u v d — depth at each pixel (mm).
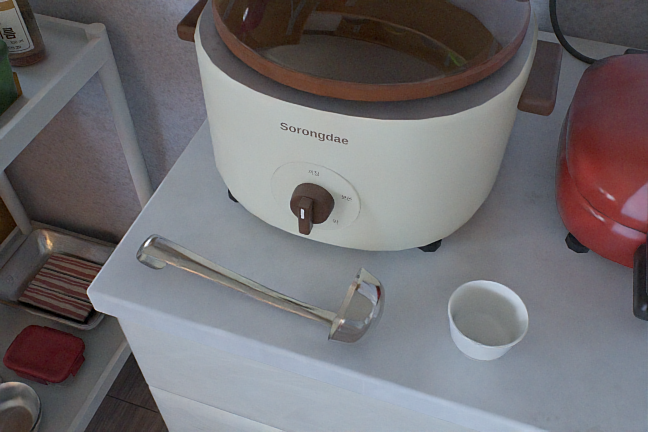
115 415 1302
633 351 459
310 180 448
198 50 451
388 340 463
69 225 1457
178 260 481
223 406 609
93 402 1173
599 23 713
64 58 923
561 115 632
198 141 603
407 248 501
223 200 553
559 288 495
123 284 494
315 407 539
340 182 440
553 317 477
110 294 488
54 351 1195
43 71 902
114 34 969
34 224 1444
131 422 1292
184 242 522
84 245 1383
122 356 1241
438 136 407
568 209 500
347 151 417
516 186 567
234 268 505
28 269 1380
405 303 485
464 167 442
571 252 518
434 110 404
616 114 484
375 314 425
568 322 475
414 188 441
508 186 567
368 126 400
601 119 486
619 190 451
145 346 562
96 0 931
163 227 532
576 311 481
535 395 436
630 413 428
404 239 484
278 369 507
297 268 506
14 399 1161
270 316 476
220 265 487
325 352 457
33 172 1339
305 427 580
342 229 480
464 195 470
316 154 428
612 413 428
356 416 525
